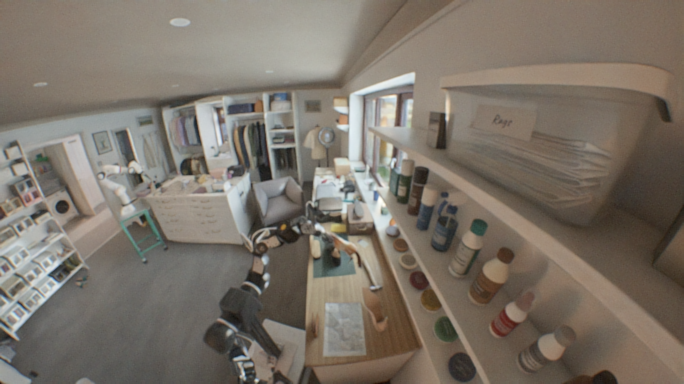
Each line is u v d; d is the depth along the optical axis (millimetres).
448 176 260
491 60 347
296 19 723
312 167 4636
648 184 88
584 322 142
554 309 202
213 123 3858
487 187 201
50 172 1913
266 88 3670
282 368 828
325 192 2139
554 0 161
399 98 1419
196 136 3418
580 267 78
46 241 902
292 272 2103
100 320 943
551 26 186
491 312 287
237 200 2405
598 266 68
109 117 2107
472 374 300
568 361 142
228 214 2218
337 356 661
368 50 1237
